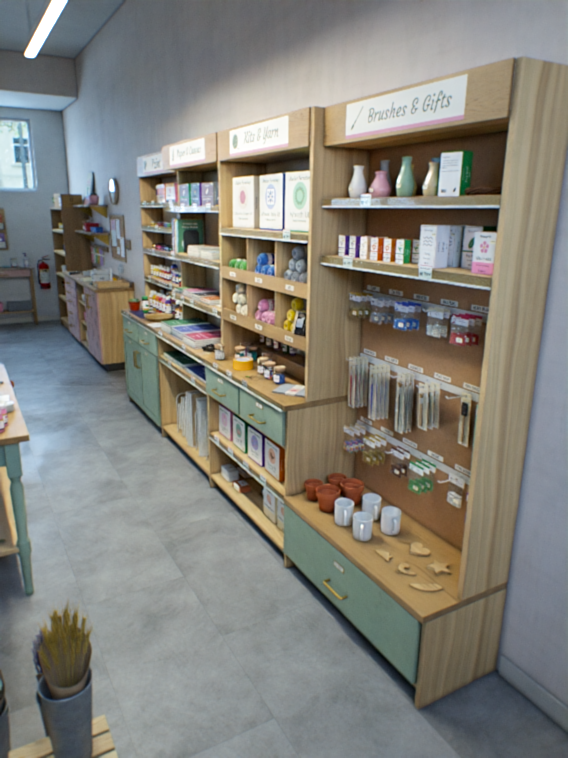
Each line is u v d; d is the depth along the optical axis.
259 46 3.272
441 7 2.098
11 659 2.284
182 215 4.177
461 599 2.043
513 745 1.943
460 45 2.045
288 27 2.990
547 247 1.808
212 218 4.136
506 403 1.897
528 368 1.908
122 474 3.888
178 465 4.036
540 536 2.005
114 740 1.942
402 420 2.454
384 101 2.054
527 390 1.934
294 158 3.008
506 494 2.019
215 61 3.795
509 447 1.962
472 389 2.183
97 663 2.270
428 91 1.867
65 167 8.729
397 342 2.530
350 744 1.939
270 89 3.225
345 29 2.589
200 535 3.172
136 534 3.173
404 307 2.311
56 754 1.471
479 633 2.148
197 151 3.443
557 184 1.760
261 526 3.087
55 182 8.713
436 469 2.412
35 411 5.069
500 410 1.891
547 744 1.948
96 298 6.094
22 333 8.204
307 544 2.620
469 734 1.982
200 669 2.247
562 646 1.982
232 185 3.287
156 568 2.875
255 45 3.311
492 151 1.973
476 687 2.178
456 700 2.119
